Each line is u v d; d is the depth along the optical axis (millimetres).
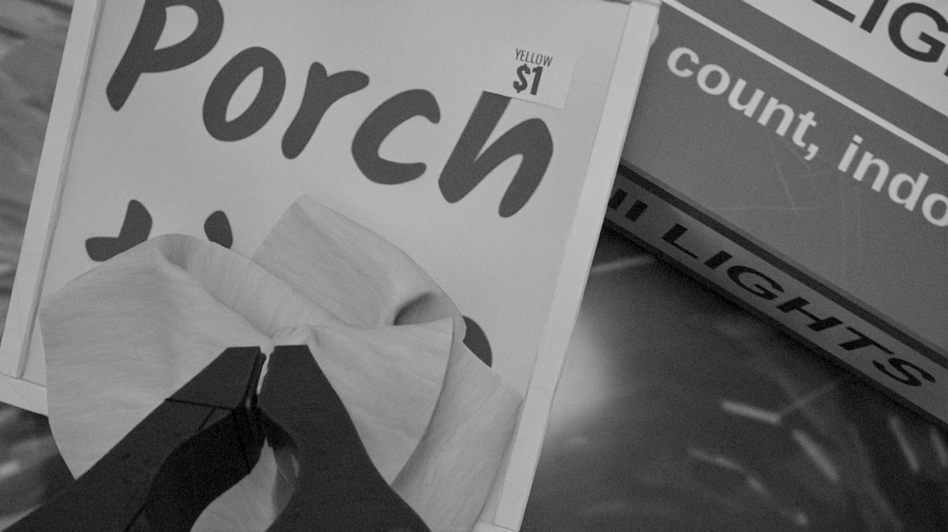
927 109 274
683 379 307
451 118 257
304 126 264
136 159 272
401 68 259
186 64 268
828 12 281
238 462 179
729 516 294
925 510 298
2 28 335
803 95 272
